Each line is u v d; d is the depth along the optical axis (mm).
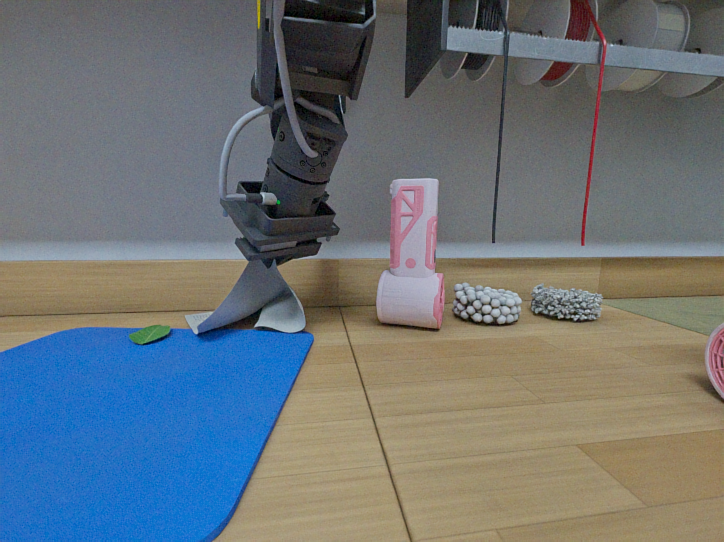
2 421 197
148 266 433
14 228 416
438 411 220
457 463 173
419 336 363
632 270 550
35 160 408
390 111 465
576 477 165
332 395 239
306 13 197
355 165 469
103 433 187
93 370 263
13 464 163
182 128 428
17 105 397
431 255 373
